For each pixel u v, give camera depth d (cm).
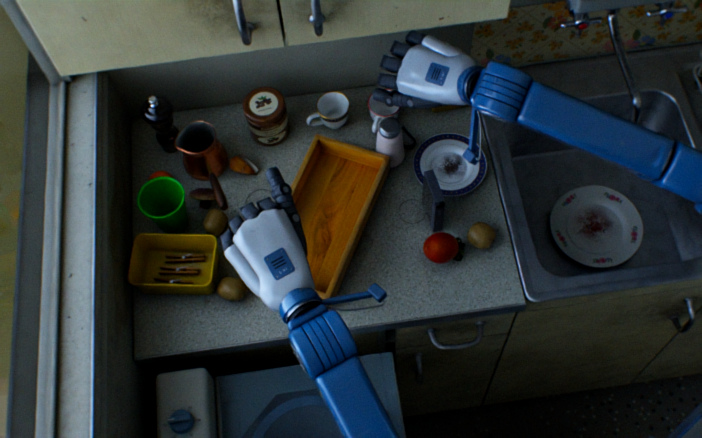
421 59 140.6
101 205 138.9
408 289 145.8
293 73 159.7
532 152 176.9
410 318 143.4
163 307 146.0
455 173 155.4
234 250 121.6
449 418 221.3
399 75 143.1
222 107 164.9
